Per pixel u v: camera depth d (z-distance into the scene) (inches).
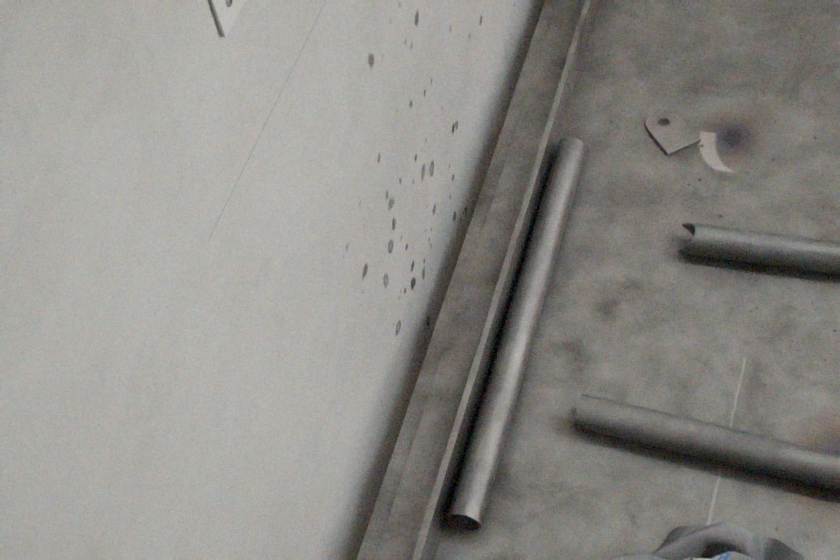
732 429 32.72
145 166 20.48
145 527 22.42
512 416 34.42
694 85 41.90
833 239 37.15
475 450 33.29
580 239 38.48
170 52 20.72
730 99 41.28
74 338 19.14
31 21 16.87
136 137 20.05
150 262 21.13
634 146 40.57
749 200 38.52
